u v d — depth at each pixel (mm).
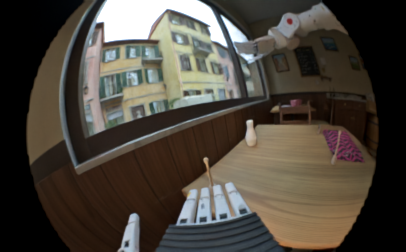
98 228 99
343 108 446
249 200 187
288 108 775
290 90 1457
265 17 934
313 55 716
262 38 217
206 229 52
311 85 1055
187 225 59
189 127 368
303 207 99
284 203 137
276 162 278
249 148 431
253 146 438
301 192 134
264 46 246
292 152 287
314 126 393
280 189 177
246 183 243
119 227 160
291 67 1237
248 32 1188
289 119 1672
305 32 97
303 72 1078
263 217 132
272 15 785
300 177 174
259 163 308
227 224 54
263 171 264
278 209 132
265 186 208
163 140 300
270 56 1453
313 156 208
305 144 290
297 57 1025
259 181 233
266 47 250
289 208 119
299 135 378
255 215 54
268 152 351
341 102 459
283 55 1231
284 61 1281
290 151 298
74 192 82
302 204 106
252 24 1275
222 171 328
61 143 73
